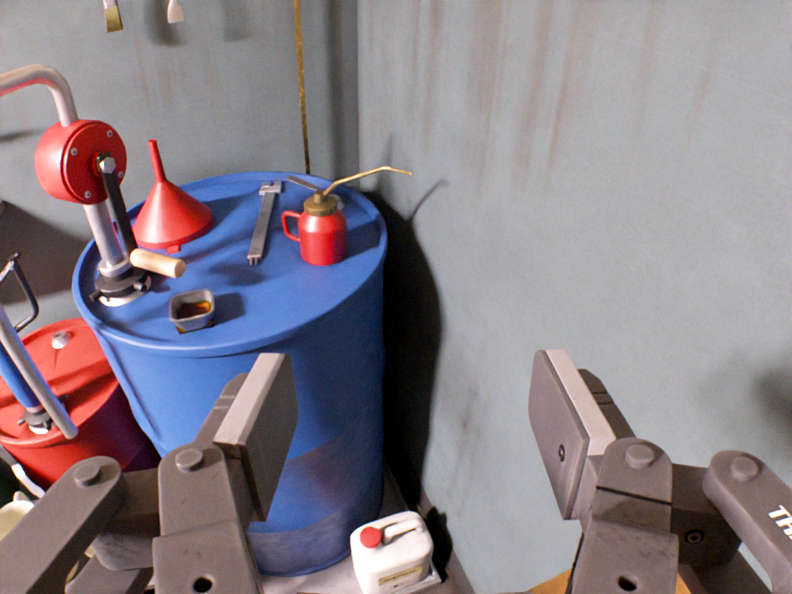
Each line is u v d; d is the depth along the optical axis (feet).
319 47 3.140
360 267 2.557
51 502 0.214
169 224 2.670
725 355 1.074
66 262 3.345
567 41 1.351
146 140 3.075
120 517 0.229
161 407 2.325
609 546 0.173
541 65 1.502
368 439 3.276
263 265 2.559
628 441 0.255
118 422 3.087
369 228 2.881
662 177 1.158
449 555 3.795
